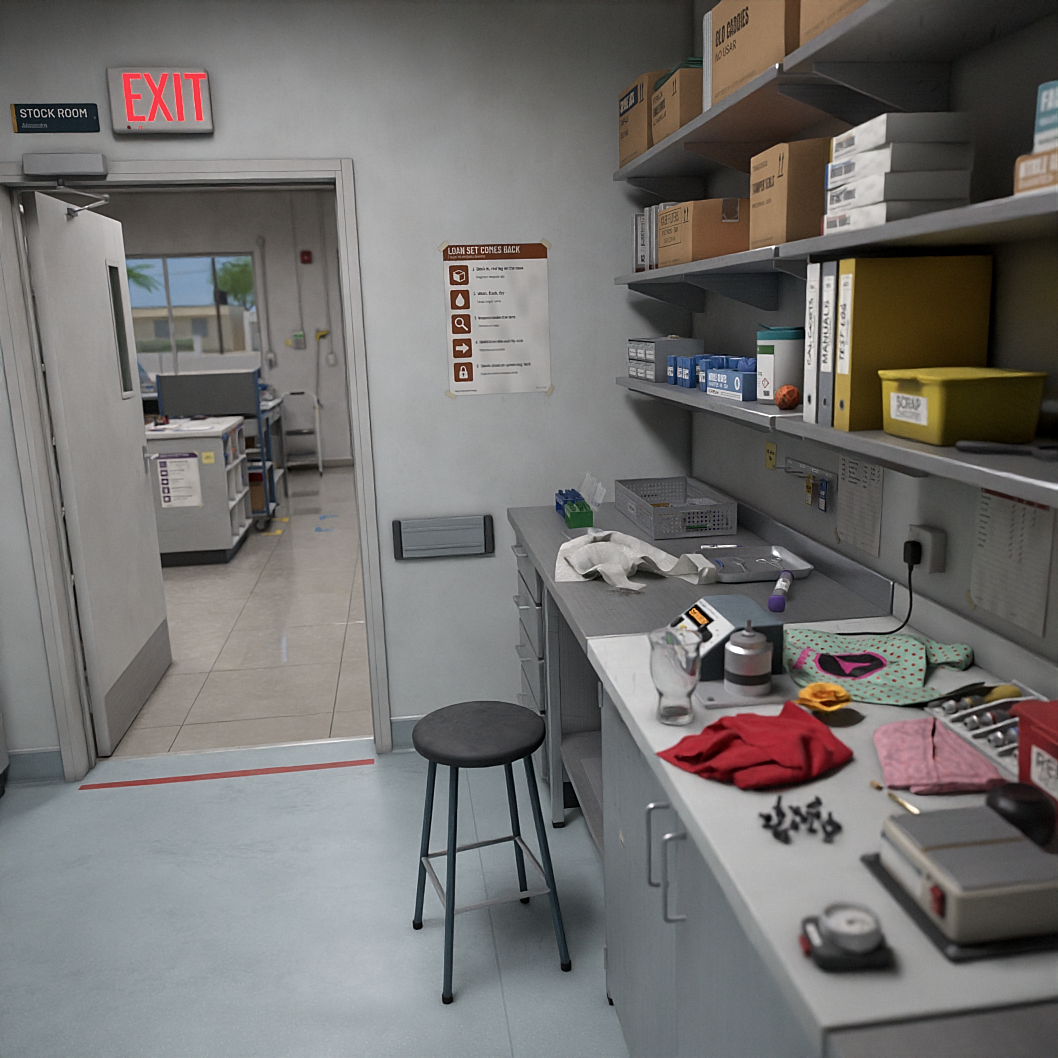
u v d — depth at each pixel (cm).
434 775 242.6
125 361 421.3
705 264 233.0
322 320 1050.2
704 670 172.8
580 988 230.4
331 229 1032.1
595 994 228.2
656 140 278.6
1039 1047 87.1
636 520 306.2
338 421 1074.8
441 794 326.9
